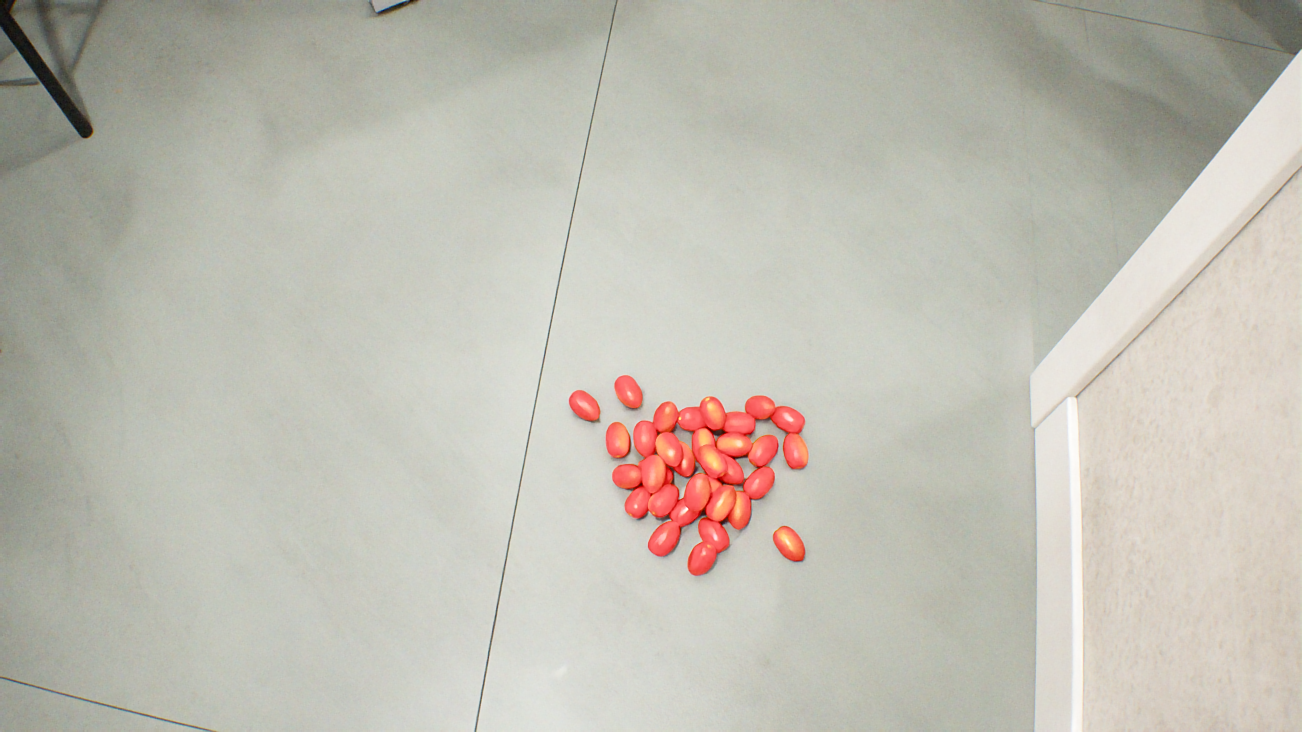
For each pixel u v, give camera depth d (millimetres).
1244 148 675
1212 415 719
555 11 1360
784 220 1214
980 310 1165
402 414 1102
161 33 1352
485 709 969
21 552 1024
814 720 967
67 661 974
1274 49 1373
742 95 1297
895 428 1100
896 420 1104
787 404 1111
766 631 1005
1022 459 1085
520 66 1316
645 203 1222
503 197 1225
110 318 1151
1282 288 636
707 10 1364
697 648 997
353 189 1230
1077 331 990
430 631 1001
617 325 1151
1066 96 1312
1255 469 646
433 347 1137
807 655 994
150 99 1298
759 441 1067
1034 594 1020
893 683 982
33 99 1303
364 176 1238
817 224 1212
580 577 1027
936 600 1018
